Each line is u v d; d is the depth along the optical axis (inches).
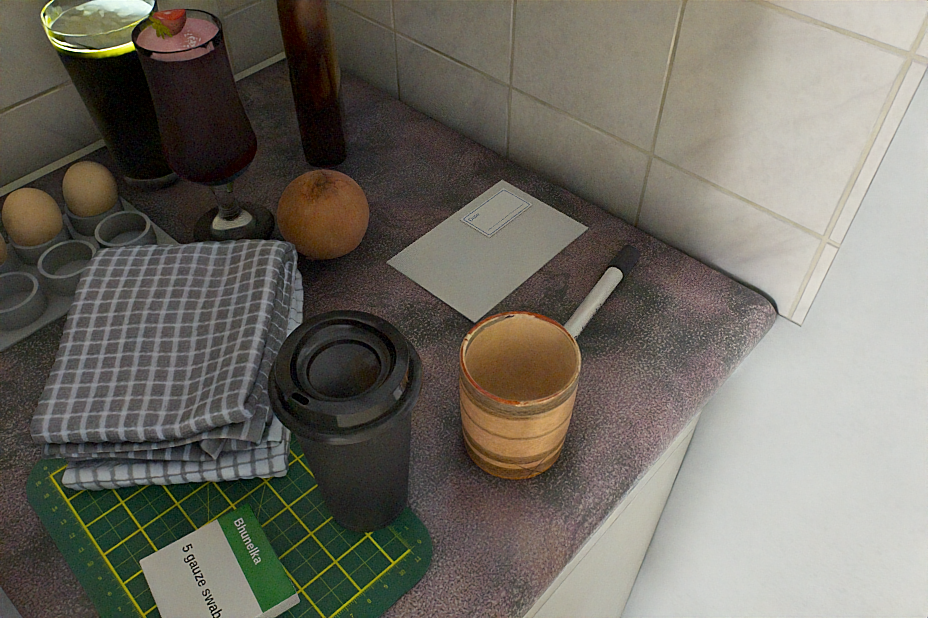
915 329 22.20
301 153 29.82
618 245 26.39
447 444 21.09
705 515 34.59
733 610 37.44
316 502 19.82
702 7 21.17
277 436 19.74
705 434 31.39
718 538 34.89
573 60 25.29
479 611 18.06
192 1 30.15
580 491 20.14
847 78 19.56
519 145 29.37
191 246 22.29
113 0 25.73
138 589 18.29
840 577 30.59
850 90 19.67
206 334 20.14
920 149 19.30
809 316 24.52
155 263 21.78
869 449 25.88
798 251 23.44
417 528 19.34
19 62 26.50
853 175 20.94
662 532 37.92
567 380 19.78
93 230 26.29
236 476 19.83
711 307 24.48
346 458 16.10
